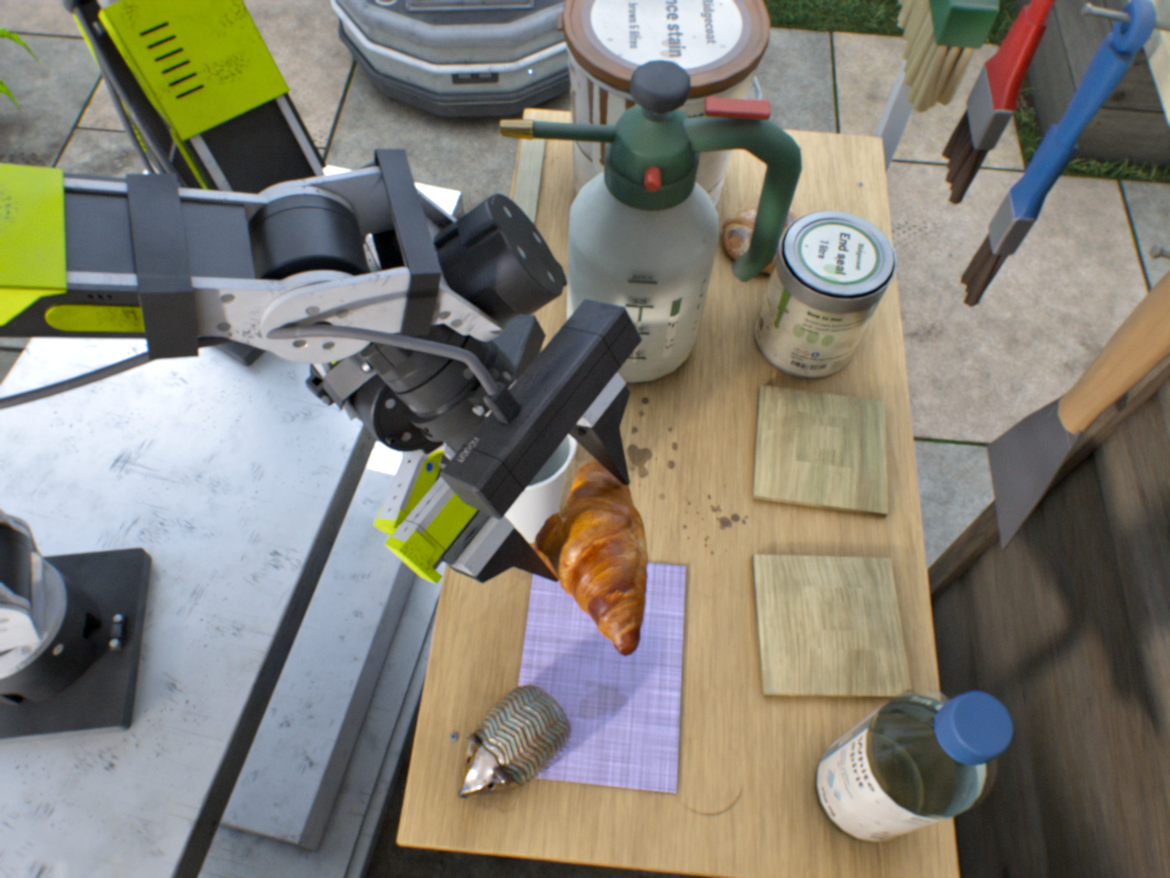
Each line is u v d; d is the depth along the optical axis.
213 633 0.717
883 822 0.612
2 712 0.669
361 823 1.214
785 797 0.704
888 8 2.338
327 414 0.818
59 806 0.652
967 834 1.211
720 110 0.664
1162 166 2.065
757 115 0.665
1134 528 0.898
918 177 2.040
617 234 0.736
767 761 0.717
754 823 0.694
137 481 0.781
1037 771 1.044
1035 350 1.812
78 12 0.536
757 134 0.677
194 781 0.663
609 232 0.738
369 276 0.413
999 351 1.808
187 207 0.417
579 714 0.729
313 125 2.076
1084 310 1.865
